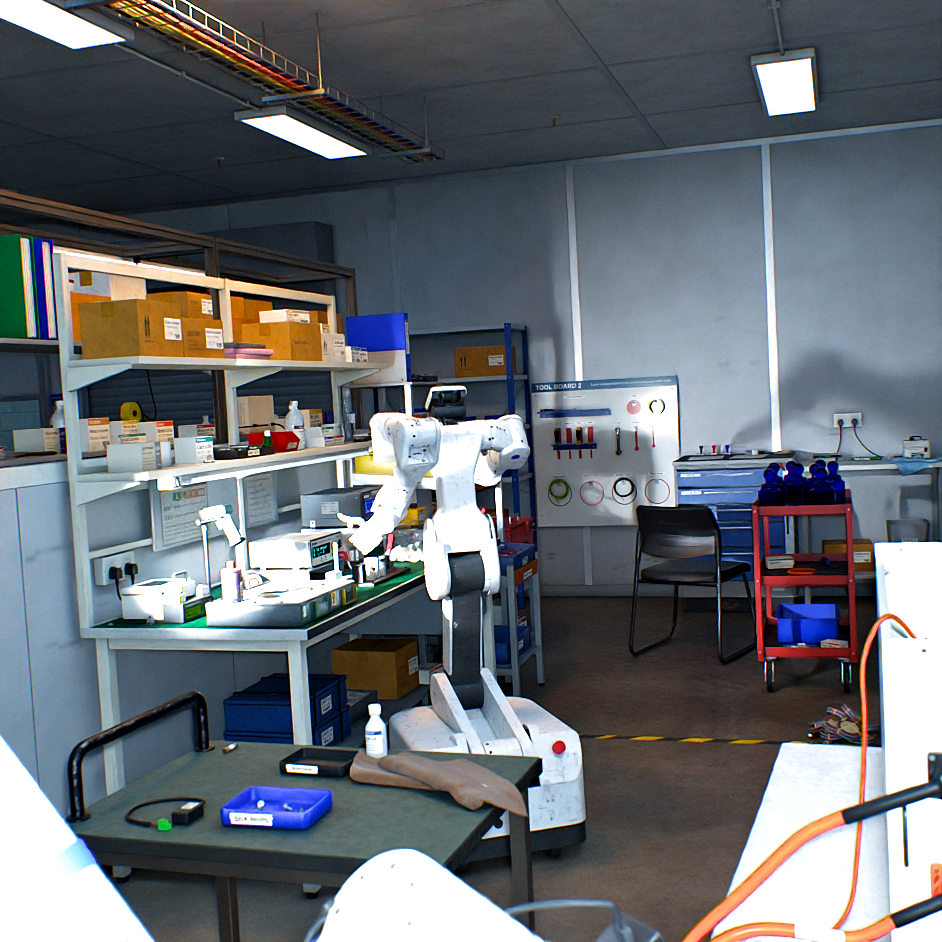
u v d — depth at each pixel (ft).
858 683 18.197
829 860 5.432
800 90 20.668
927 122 24.312
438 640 18.308
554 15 16.298
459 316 27.558
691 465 24.235
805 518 23.733
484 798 6.161
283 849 5.749
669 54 18.518
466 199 27.299
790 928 4.413
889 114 23.634
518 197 26.938
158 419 29.955
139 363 11.329
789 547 23.760
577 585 27.191
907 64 19.881
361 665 16.274
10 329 11.925
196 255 28.333
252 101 20.009
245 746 7.537
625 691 18.465
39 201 11.825
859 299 24.960
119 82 18.440
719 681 18.773
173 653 13.509
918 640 4.319
